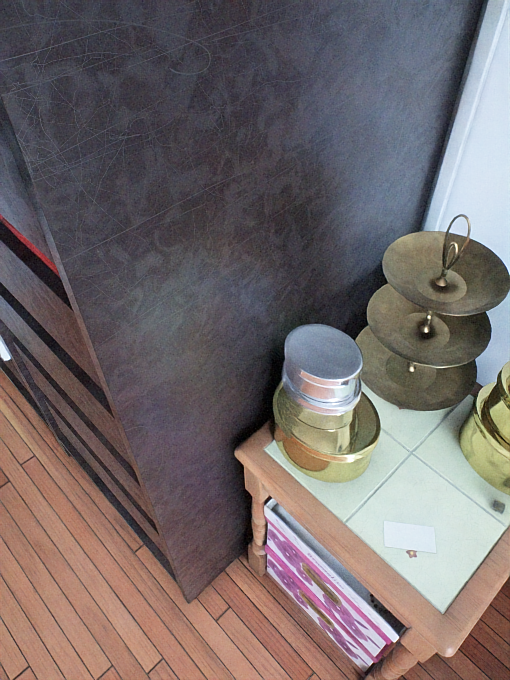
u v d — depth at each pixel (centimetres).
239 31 40.7
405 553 69.3
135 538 122.8
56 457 136.3
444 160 77.0
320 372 65.6
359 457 70.4
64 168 36.7
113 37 34.1
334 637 102.8
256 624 111.1
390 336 74.1
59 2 30.7
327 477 74.7
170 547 88.6
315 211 62.4
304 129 52.7
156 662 106.7
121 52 35.0
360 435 71.6
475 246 70.6
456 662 106.4
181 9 36.3
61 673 105.5
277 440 78.5
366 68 54.2
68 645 108.7
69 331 57.6
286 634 109.8
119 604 113.7
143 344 53.6
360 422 72.9
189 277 52.9
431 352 72.8
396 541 70.2
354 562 68.8
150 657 107.3
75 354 62.0
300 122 51.6
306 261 67.5
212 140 44.9
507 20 62.4
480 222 79.4
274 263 62.5
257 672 105.5
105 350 50.1
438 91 67.1
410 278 69.3
